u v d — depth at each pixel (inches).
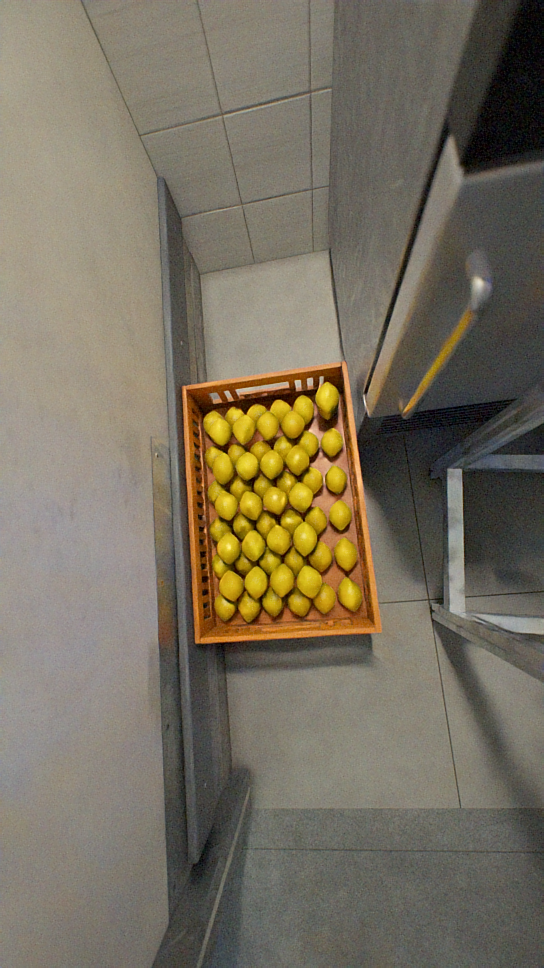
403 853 34.02
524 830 32.95
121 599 20.48
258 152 32.87
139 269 27.91
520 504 36.96
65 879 14.34
